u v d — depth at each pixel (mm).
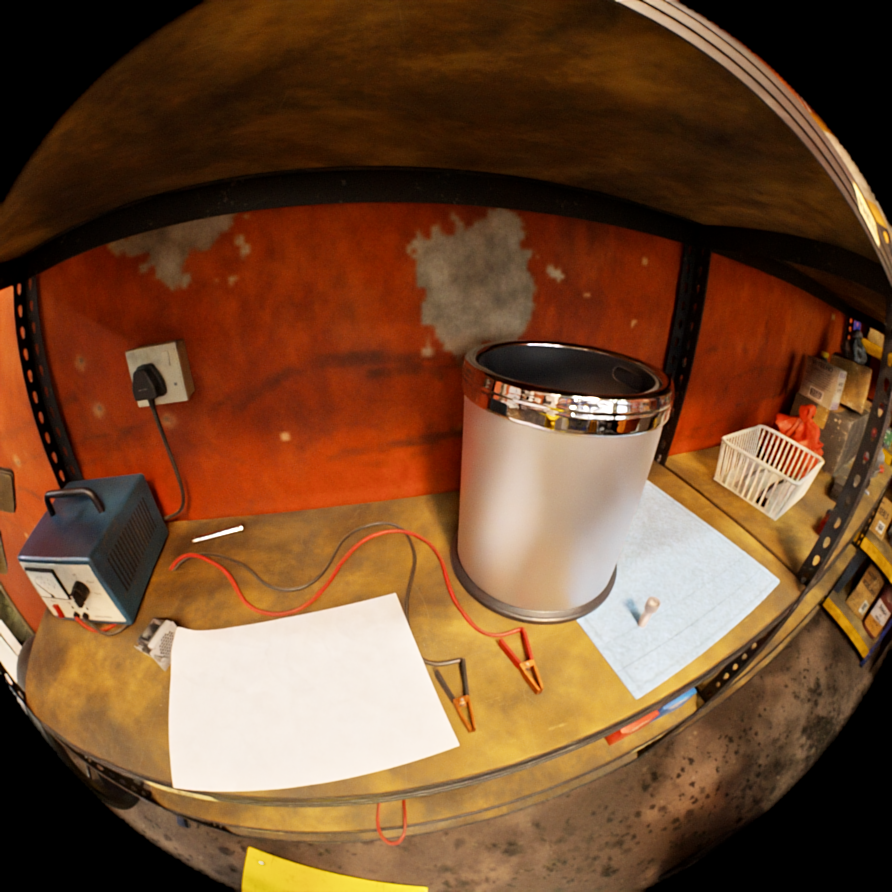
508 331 567
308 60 130
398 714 305
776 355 774
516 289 538
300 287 463
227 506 580
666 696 299
